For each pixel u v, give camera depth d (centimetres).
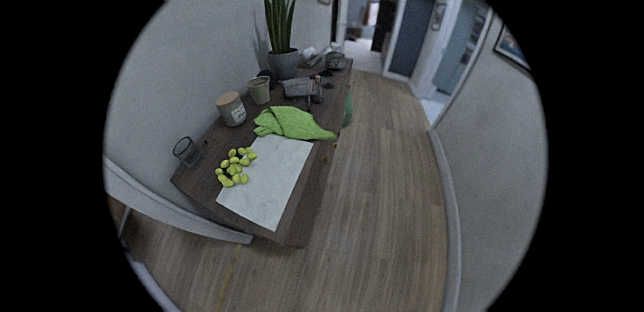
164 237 69.9
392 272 76.3
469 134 91.5
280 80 61.2
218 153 34.8
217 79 40.1
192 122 35.3
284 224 25.6
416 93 219.2
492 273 32.1
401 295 64.8
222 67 40.0
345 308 62.0
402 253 84.4
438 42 137.0
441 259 77.2
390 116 180.5
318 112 46.7
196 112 35.9
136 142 16.9
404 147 147.5
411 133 162.9
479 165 75.7
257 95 45.1
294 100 50.7
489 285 28.9
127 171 14.6
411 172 128.0
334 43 77.7
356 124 165.1
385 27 348.1
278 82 55.2
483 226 56.8
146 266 44.5
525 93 29.4
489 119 67.2
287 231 24.9
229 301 55.8
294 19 71.2
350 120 169.0
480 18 101.0
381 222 99.6
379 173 126.3
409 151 144.4
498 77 51.6
